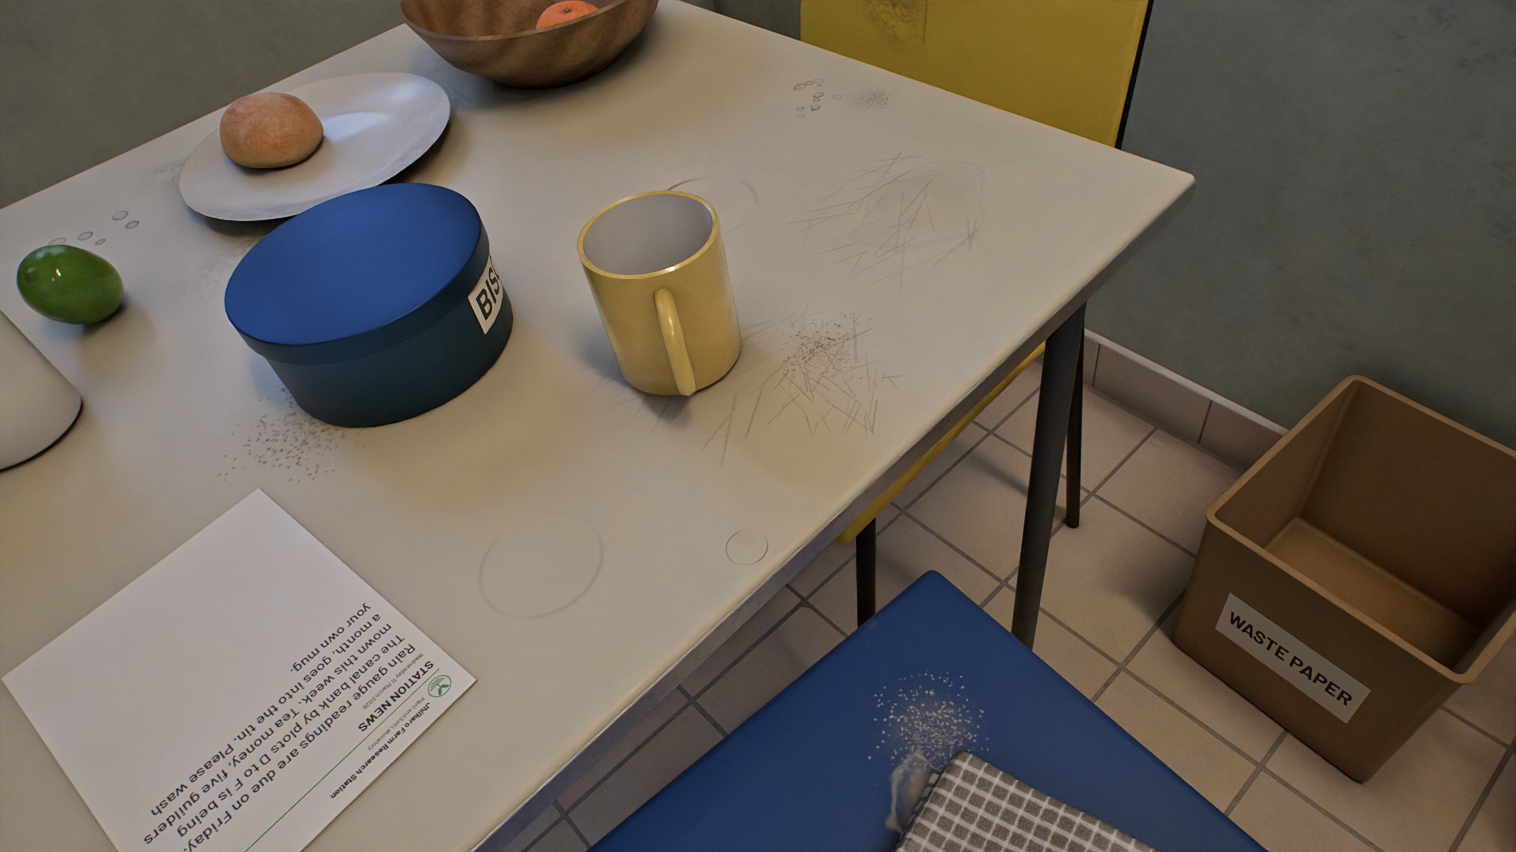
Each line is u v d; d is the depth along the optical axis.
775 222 0.660
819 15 1.030
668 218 0.548
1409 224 0.994
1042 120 0.896
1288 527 1.285
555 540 0.493
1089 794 0.650
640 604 0.460
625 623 0.454
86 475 0.572
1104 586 1.267
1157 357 1.374
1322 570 1.235
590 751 0.421
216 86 1.209
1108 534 1.322
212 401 0.605
